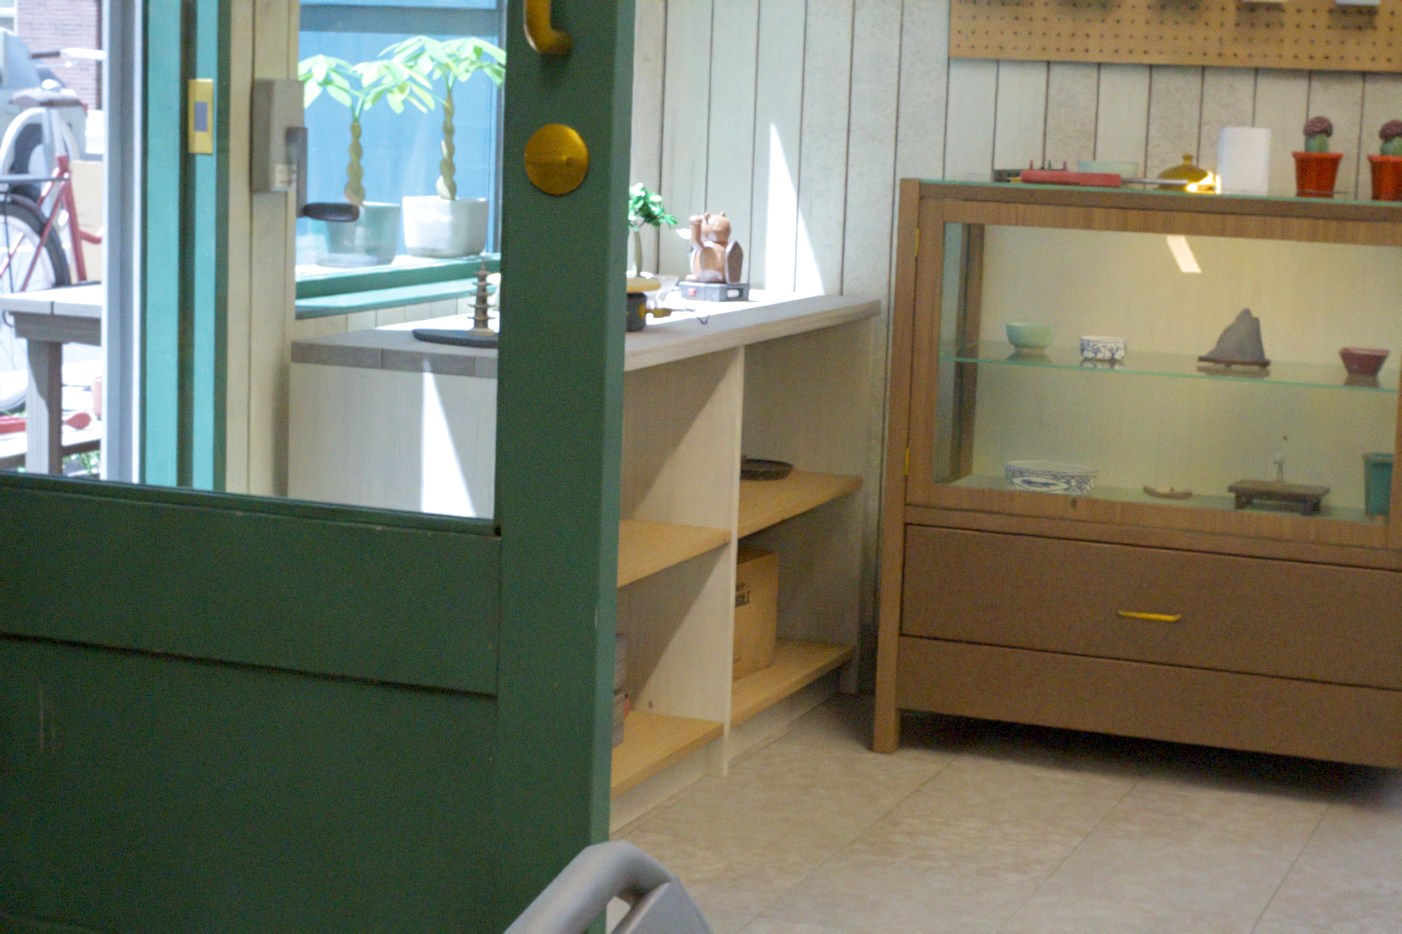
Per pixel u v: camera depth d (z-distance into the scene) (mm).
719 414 4203
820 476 4824
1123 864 3874
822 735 4579
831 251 4869
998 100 4723
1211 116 4594
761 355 4885
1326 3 4477
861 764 4393
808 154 4863
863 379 4820
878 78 4799
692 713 4282
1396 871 3890
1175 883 3790
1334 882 3823
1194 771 4425
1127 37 4604
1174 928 3584
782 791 4207
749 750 4458
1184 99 4608
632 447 4264
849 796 4192
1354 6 4461
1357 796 4304
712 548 4146
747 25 4876
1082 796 4243
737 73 4894
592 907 958
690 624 4264
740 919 3555
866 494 4860
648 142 4913
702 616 4255
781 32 4854
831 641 4903
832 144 4844
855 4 4799
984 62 4725
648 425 4249
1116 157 4662
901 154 4801
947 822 4062
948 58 4753
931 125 4775
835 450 4856
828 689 4848
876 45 4793
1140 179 4299
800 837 3953
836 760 4413
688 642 4270
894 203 4822
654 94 4920
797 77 4853
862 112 4817
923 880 3760
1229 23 4539
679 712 4290
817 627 4910
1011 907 3650
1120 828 4064
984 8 4687
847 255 4860
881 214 4828
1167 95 4618
